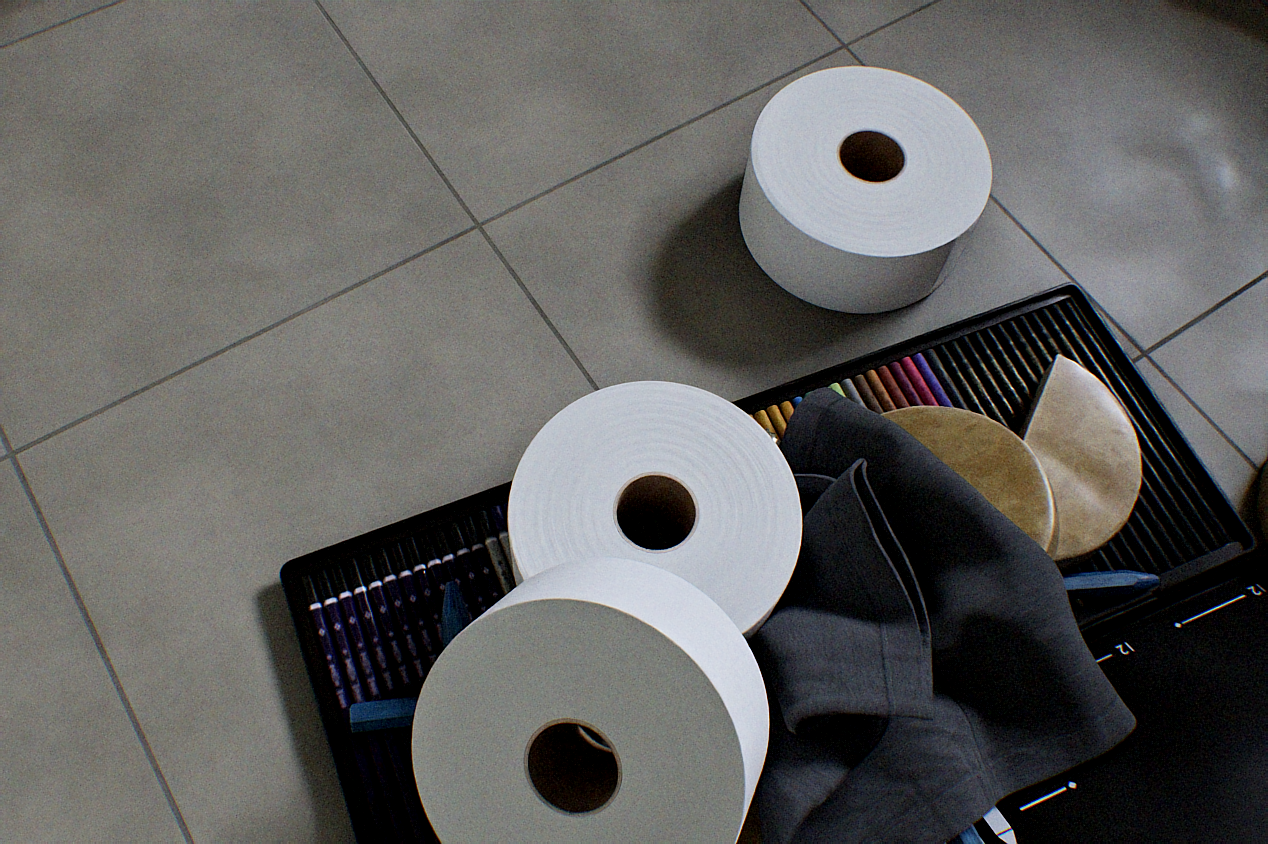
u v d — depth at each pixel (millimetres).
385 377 692
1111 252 761
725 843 472
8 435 663
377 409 682
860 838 531
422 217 748
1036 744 571
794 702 527
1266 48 856
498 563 632
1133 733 586
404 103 793
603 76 813
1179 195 786
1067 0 870
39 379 681
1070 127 810
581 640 478
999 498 602
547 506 576
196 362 691
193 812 573
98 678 601
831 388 675
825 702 519
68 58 797
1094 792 564
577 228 750
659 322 719
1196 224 775
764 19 846
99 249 725
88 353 690
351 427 676
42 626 613
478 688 492
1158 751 577
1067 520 629
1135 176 792
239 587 627
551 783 503
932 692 530
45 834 565
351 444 670
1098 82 832
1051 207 776
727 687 475
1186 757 572
